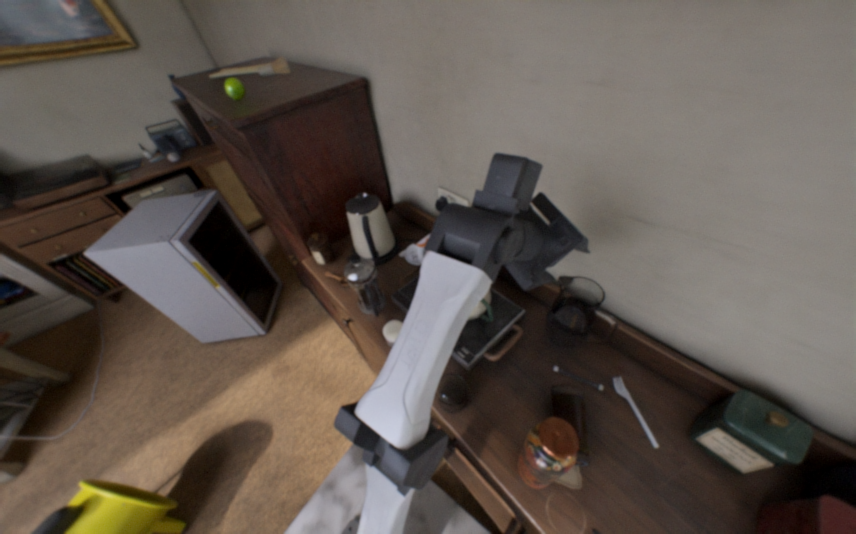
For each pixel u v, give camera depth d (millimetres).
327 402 1670
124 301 2472
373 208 969
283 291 2326
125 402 1833
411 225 1243
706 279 564
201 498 1432
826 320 478
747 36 387
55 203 1996
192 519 1381
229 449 1565
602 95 528
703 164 478
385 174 1294
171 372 1938
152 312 2343
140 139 2395
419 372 274
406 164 1125
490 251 269
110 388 1915
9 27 1862
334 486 617
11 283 2238
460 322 298
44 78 2010
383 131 1121
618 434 639
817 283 461
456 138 853
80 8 1961
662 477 584
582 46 513
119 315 2364
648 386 698
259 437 1587
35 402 1798
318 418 1616
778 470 577
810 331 499
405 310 898
